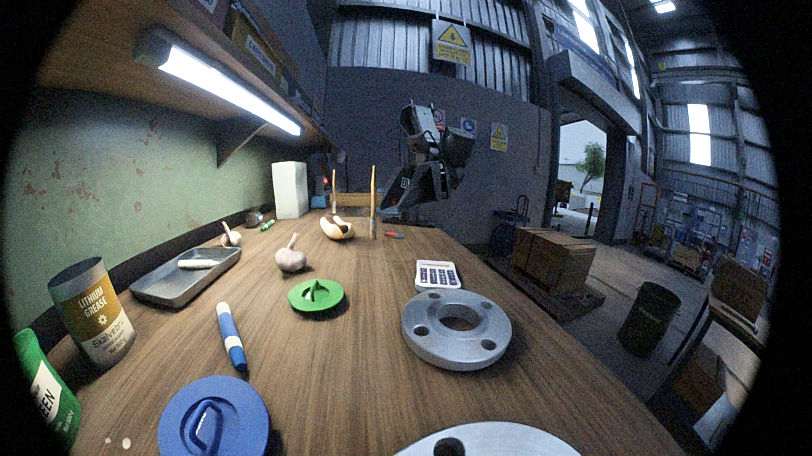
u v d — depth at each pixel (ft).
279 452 0.235
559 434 0.232
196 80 0.446
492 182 8.006
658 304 1.771
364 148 6.991
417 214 2.238
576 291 4.630
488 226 8.630
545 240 4.970
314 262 1.215
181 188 0.968
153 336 0.383
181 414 0.191
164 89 0.470
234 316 0.639
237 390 0.321
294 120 1.618
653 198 11.110
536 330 0.626
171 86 0.482
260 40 0.654
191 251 1.043
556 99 6.722
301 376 0.456
